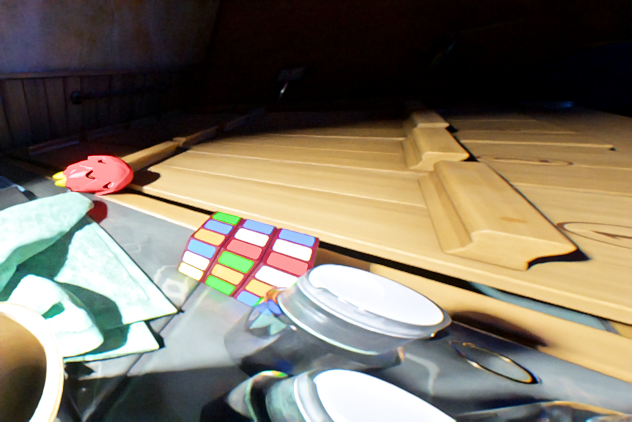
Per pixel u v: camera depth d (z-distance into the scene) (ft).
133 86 3.297
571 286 0.403
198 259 0.510
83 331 0.403
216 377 0.364
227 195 0.865
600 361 0.331
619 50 1.682
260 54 3.753
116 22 2.642
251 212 0.738
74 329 0.409
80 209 0.822
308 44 3.321
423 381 0.331
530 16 2.203
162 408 0.336
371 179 0.856
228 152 1.376
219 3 3.815
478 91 2.559
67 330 0.409
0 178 1.495
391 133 1.361
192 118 2.914
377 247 0.545
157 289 0.536
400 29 2.734
